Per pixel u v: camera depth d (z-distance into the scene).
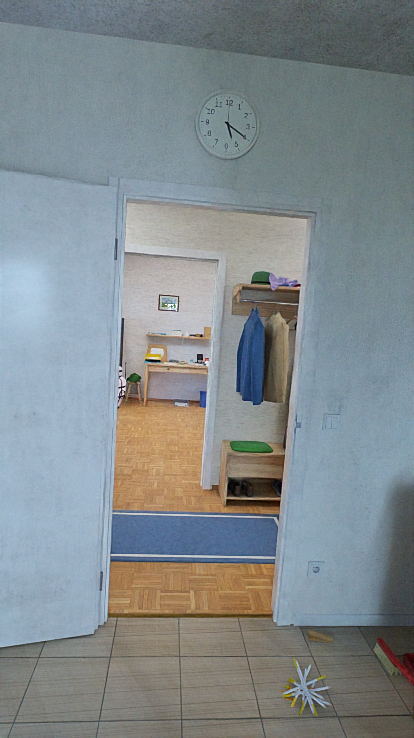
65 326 1.793
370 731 1.620
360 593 2.190
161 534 2.973
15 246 1.699
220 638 2.042
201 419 6.550
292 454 2.076
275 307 3.688
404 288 2.019
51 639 1.948
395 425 2.097
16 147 1.798
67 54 1.773
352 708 1.713
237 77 1.843
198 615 2.186
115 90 1.806
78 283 1.786
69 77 1.784
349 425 2.076
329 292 1.990
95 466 1.905
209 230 3.582
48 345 1.783
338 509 2.124
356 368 2.045
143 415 6.545
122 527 3.032
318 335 1.998
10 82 1.767
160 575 2.508
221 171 1.883
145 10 1.615
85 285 1.795
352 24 1.612
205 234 3.583
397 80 1.903
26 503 1.839
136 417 6.384
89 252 1.783
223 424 3.791
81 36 1.770
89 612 1.984
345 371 2.042
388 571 2.189
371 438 2.094
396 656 2.008
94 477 1.910
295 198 1.913
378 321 2.027
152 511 3.315
